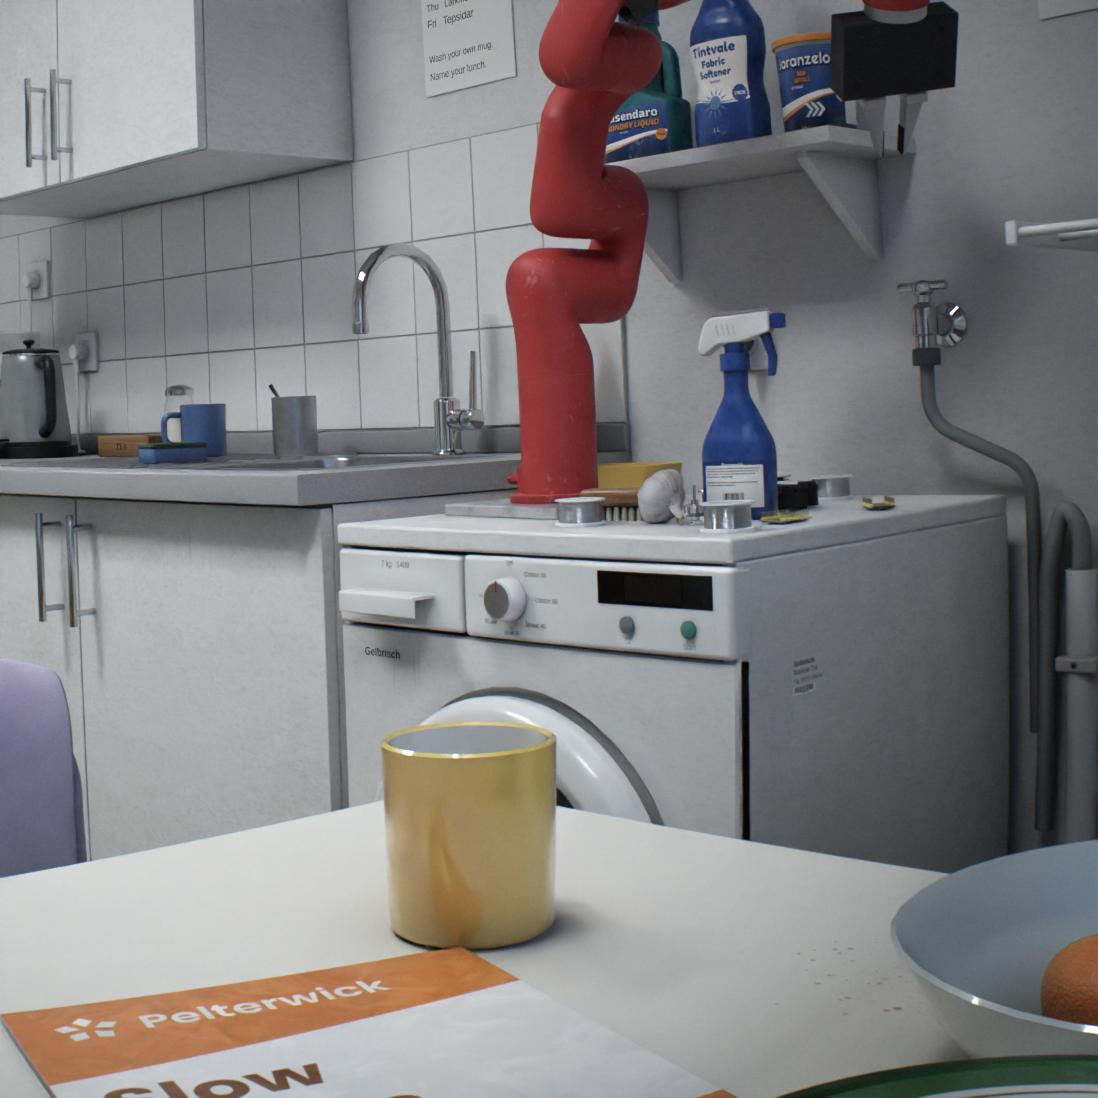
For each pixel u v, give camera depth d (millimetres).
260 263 3166
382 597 1922
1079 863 595
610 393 2472
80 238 3691
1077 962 510
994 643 1868
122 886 859
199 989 680
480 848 728
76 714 2567
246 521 2222
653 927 744
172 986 696
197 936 769
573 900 798
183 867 895
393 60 2888
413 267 2828
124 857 920
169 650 2363
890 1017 597
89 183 3133
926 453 2048
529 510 1979
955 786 1801
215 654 2273
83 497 2592
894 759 1725
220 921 792
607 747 1704
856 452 2134
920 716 1761
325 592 2093
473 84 2724
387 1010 646
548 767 748
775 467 1781
